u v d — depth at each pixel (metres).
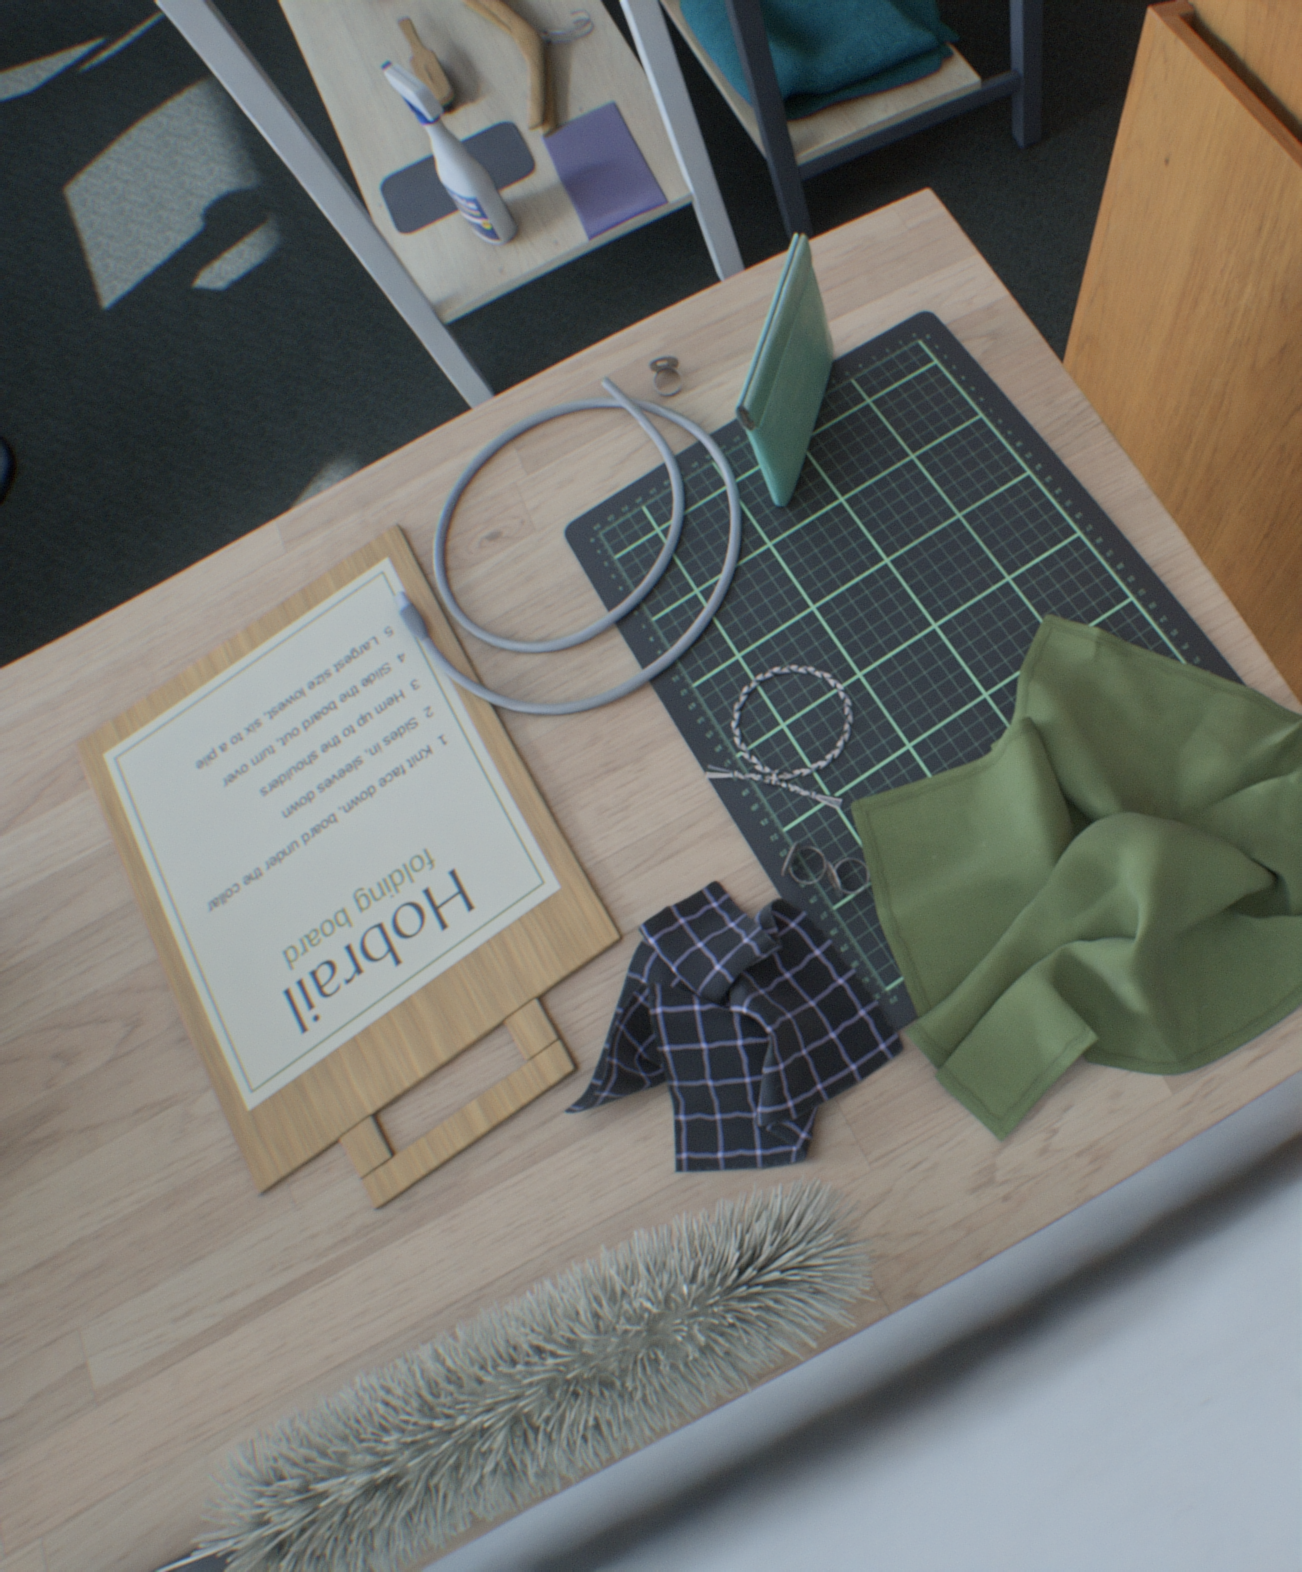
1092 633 0.581
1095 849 0.519
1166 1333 0.399
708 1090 0.514
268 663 0.592
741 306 0.661
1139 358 1.087
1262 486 1.002
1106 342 1.128
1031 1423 0.378
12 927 0.555
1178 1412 0.306
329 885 0.553
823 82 1.590
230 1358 0.488
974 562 0.600
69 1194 0.512
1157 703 0.572
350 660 0.591
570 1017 0.536
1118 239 1.018
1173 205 0.919
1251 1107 0.961
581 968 0.543
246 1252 0.503
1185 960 0.533
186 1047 0.533
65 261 1.856
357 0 1.733
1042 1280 0.689
